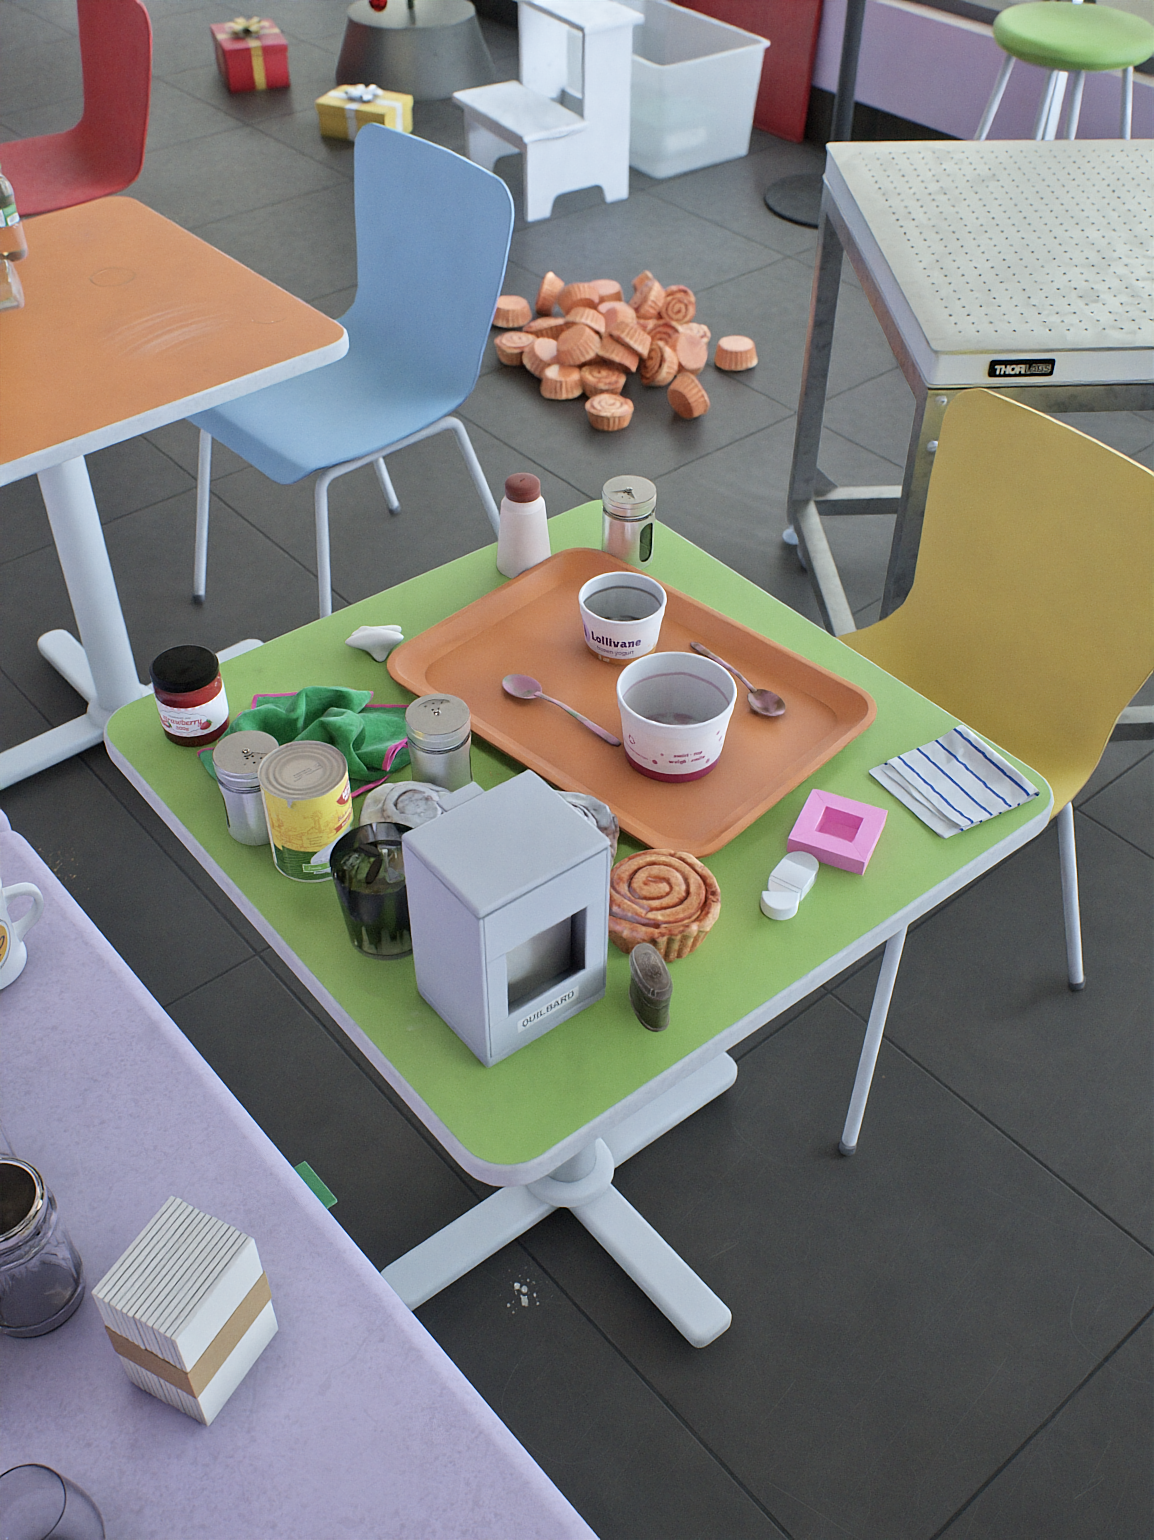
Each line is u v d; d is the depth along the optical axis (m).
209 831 1.374
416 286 2.634
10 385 1.984
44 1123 1.485
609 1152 1.943
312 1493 1.225
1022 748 1.920
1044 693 1.941
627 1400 1.751
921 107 4.337
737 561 3.003
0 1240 1.213
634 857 1.293
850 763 1.447
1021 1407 1.746
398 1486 1.230
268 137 4.694
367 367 2.662
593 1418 1.735
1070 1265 1.880
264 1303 1.283
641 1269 1.830
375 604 1.630
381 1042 1.201
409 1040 1.202
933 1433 1.723
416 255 2.609
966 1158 1.994
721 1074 2.043
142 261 2.268
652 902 1.247
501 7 5.527
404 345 2.678
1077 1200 1.948
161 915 2.302
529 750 1.453
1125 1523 1.649
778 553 3.025
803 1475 1.688
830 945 1.278
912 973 2.227
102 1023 1.577
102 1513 1.211
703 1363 1.784
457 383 2.577
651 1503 1.664
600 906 1.153
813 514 2.925
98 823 2.447
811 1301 1.843
